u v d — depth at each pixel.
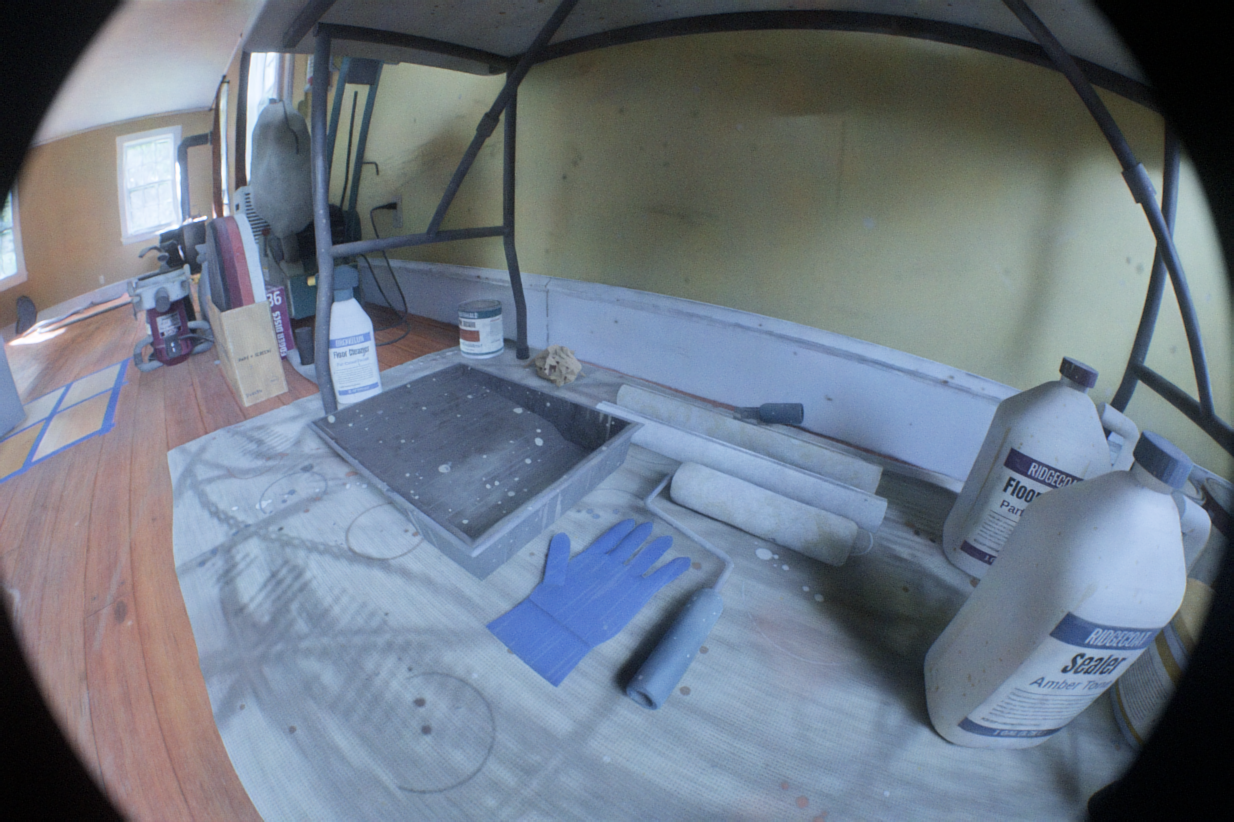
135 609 0.264
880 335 0.628
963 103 0.404
